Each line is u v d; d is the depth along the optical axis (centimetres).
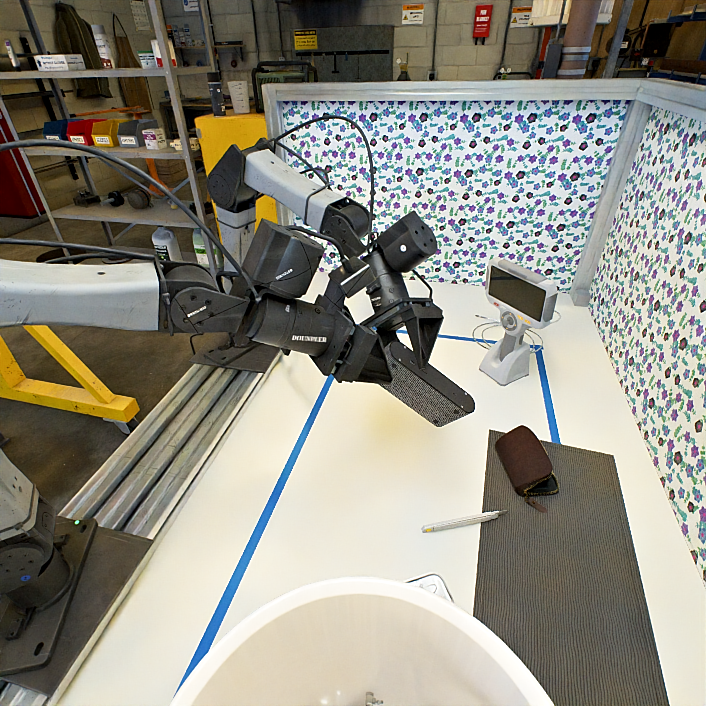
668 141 86.0
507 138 109.7
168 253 301.8
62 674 48.1
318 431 84.4
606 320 106.8
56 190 446.6
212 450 78.8
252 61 564.0
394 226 61.8
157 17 203.3
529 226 120.7
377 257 66.8
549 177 112.4
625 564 61.1
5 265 36.2
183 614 57.3
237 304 42.9
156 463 73.6
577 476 73.8
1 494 43.1
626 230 101.5
